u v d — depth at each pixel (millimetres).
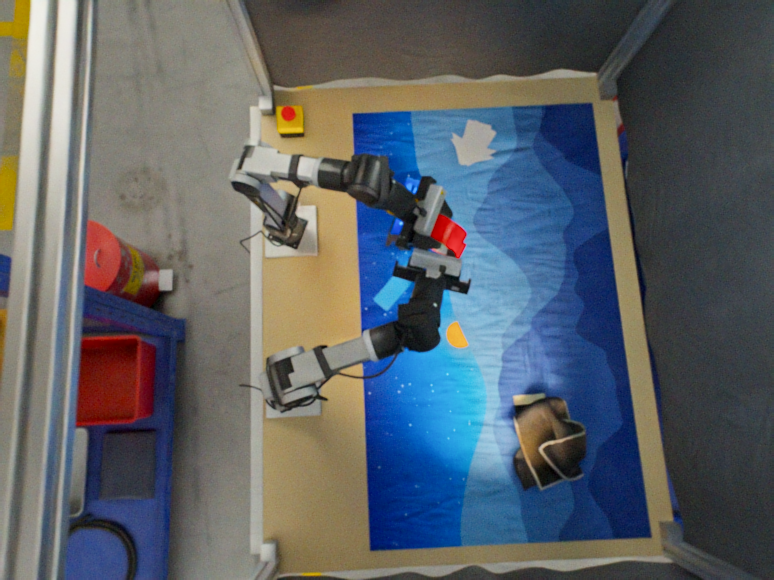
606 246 1450
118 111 2470
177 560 2105
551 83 1543
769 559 1031
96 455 2045
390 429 1355
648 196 1385
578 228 1459
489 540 1306
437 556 1299
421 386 1376
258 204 1186
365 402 1368
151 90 2491
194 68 2514
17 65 2510
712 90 1120
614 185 1484
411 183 1354
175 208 2382
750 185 1013
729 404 1111
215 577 2094
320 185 951
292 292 1423
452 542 1305
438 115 1522
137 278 2069
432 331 894
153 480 2021
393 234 1410
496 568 2104
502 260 1441
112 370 2102
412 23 1307
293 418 1360
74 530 1980
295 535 1307
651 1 1241
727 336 1097
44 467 415
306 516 1316
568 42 1426
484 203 1472
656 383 1690
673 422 1313
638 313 1416
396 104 1529
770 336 982
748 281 1026
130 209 2380
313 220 1444
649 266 1416
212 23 2559
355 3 1247
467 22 1327
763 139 986
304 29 1308
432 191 966
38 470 414
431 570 2101
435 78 2509
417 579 1243
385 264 1437
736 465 1083
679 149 1227
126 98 2482
